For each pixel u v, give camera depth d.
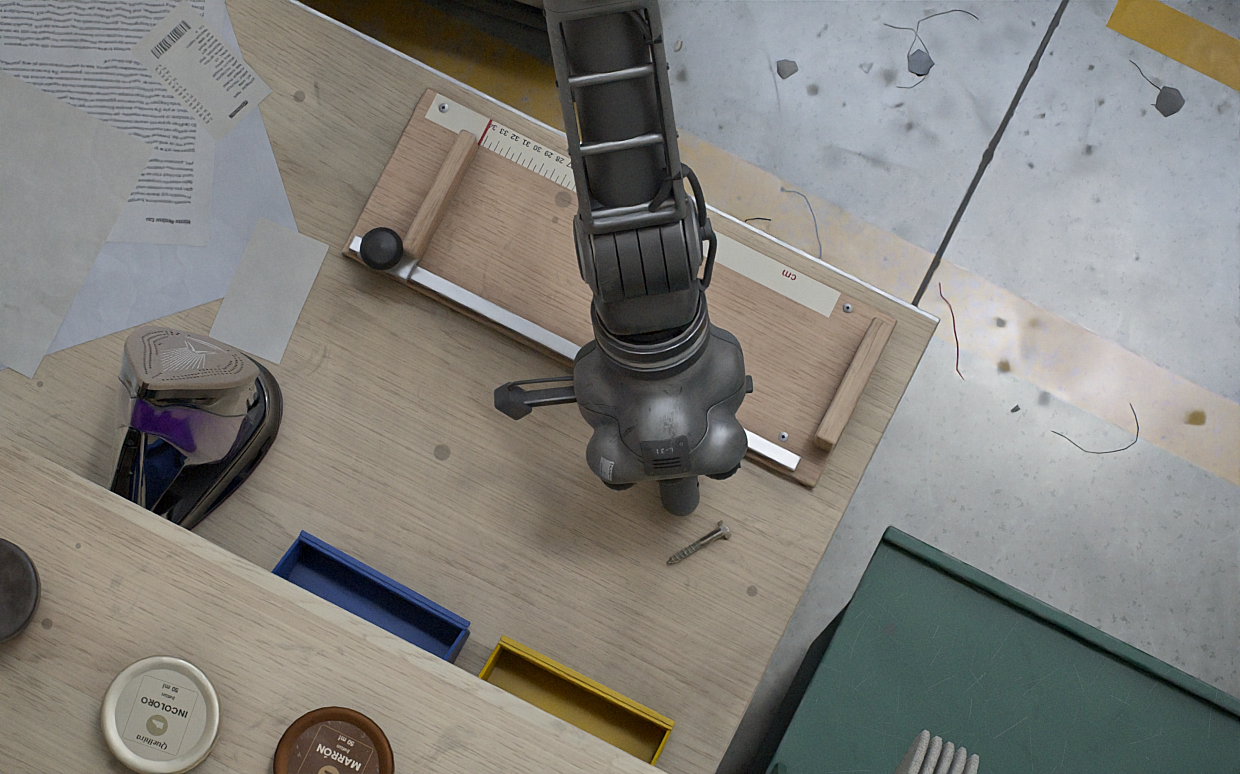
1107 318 3.730
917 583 2.834
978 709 2.821
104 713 2.191
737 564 2.797
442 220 2.820
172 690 2.193
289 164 2.841
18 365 2.819
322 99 2.847
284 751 2.187
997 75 3.765
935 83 3.764
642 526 2.801
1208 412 3.716
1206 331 3.728
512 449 2.810
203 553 2.231
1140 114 3.758
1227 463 3.709
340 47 2.853
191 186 2.837
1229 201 3.746
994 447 3.713
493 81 3.767
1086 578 3.694
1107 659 2.826
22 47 2.853
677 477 2.583
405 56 2.858
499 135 2.828
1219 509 3.703
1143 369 3.723
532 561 2.798
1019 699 2.822
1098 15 3.772
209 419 2.613
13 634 2.178
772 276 2.812
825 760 2.816
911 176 3.751
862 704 2.822
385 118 2.845
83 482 2.237
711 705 2.782
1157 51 3.767
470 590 2.795
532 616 2.792
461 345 2.821
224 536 2.802
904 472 3.710
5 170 2.839
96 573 2.229
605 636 2.790
